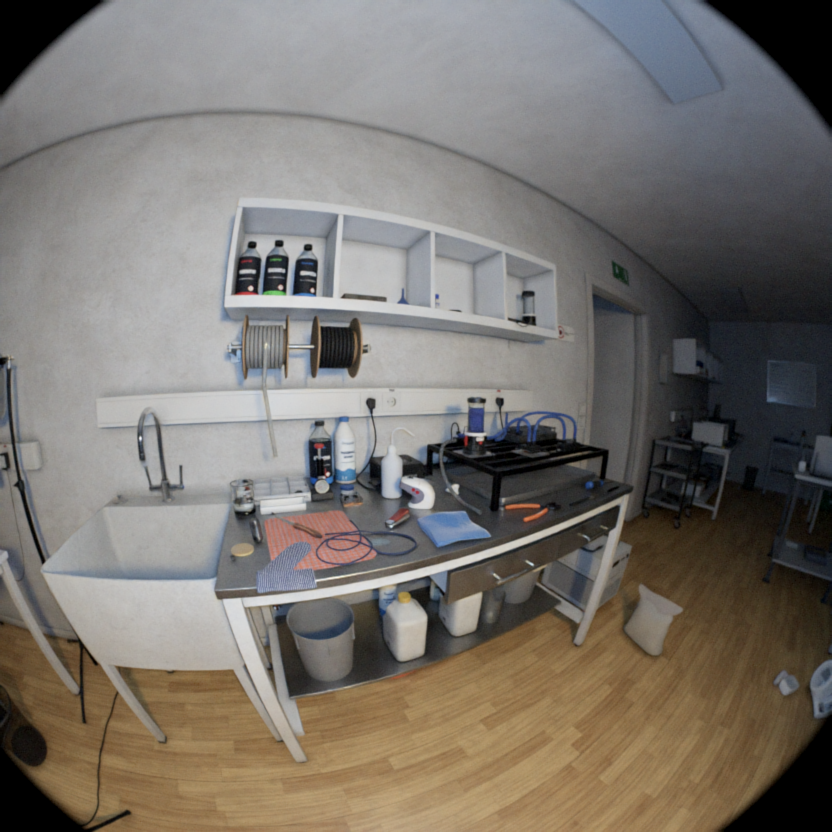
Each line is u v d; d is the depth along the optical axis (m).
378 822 0.403
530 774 0.549
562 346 1.756
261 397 1.069
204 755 0.524
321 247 1.124
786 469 2.218
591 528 0.969
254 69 0.596
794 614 0.601
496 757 0.657
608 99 0.649
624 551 1.393
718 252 1.523
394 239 1.159
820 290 0.951
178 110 0.676
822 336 1.464
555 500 0.983
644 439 2.417
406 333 1.333
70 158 0.494
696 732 0.414
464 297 1.420
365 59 0.647
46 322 0.664
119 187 0.696
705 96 0.333
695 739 0.384
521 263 1.331
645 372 2.348
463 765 0.640
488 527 0.812
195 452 1.038
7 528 0.589
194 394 0.963
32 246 0.534
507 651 1.239
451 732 0.802
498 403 1.487
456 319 1.160
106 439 0.866
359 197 1.153
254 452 1.137
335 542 0.720
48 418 0.723
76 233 0.651
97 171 0.609
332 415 1.187
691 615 1.115
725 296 2.248
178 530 0.911
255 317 1.025
